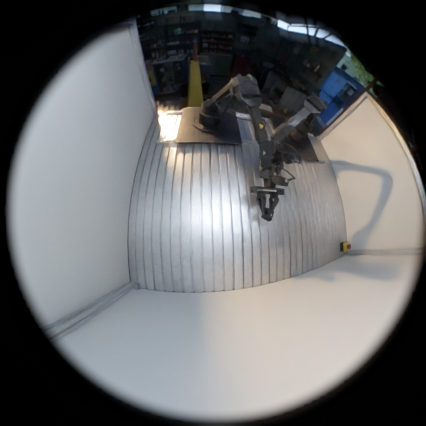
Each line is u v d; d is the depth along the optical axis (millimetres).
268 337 169
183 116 613
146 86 388
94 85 115
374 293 114
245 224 540
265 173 428
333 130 606
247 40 1094
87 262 212
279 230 553
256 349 140
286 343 134
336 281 310
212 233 526
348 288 224
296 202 598
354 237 535
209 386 59
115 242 373
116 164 368
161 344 148
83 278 179
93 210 264
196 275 472
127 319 199
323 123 2447
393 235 211
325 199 639
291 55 1027
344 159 584
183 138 572
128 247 458
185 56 1062
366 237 427
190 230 520
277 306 294
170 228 511
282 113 1417
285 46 940
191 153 586
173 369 87
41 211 79
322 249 562
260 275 510
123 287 352
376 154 291
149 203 511
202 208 534
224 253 504
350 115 382
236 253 509
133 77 264
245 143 632
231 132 615
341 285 265
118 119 305
